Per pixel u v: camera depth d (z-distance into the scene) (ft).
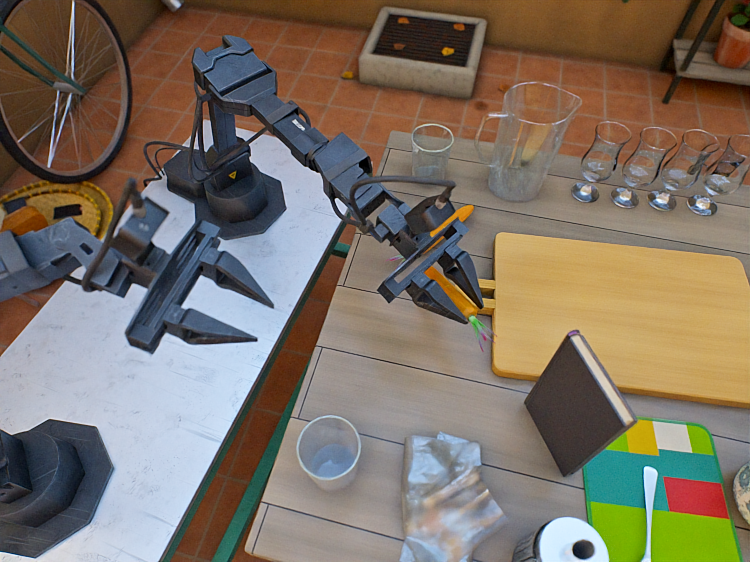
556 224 2.984
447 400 2.379
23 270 1.600
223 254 1.790
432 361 2.492
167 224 3.782
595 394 1.758
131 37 8.391
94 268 1.636
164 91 7.724
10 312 5.531
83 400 3.013
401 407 2.361
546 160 3.289
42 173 5.747
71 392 3.042
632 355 2.431
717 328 2.514
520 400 2.378
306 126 2.457
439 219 1.946
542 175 3.212
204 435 2.894
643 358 2.423
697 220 2.997
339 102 7.560
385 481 2.177
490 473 2.194
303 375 4.373
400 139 3.407
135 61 8.167
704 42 7.486
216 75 2.542
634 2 7.377
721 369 2.391
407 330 2.589
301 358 5.211
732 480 2.174
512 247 2.799
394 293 2.119
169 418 2.950
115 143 6.849
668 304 2.593
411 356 2.507
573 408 1.933
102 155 6.701
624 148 6.974
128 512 2.667
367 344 2.545
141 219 1.467
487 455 2.237
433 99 7.593
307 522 2.087
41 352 3.192
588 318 2.546
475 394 2.395
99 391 3.045
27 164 5.536
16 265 1.582
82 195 6.355
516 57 8.195
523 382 2.429
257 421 4.842
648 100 7.563
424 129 7.211
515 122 7.290
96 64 7.767
